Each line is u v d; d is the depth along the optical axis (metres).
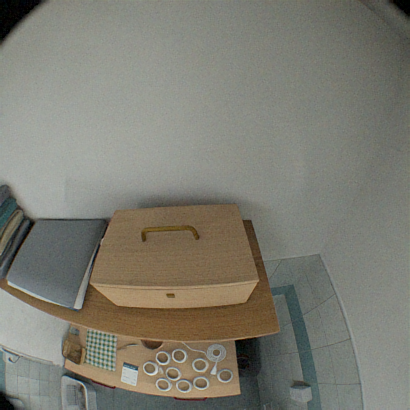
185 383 0.646
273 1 0.108
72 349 0.626
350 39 0.131
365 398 0.163
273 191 0.410
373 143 0.305
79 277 0.276
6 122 0.147
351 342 0.358
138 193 0.382
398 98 0.183
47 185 0.317
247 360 1.355
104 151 0.296
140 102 0.242
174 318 0.271
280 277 0.764
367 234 0.393
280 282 0.812
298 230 0.528
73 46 0.118
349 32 0.118
